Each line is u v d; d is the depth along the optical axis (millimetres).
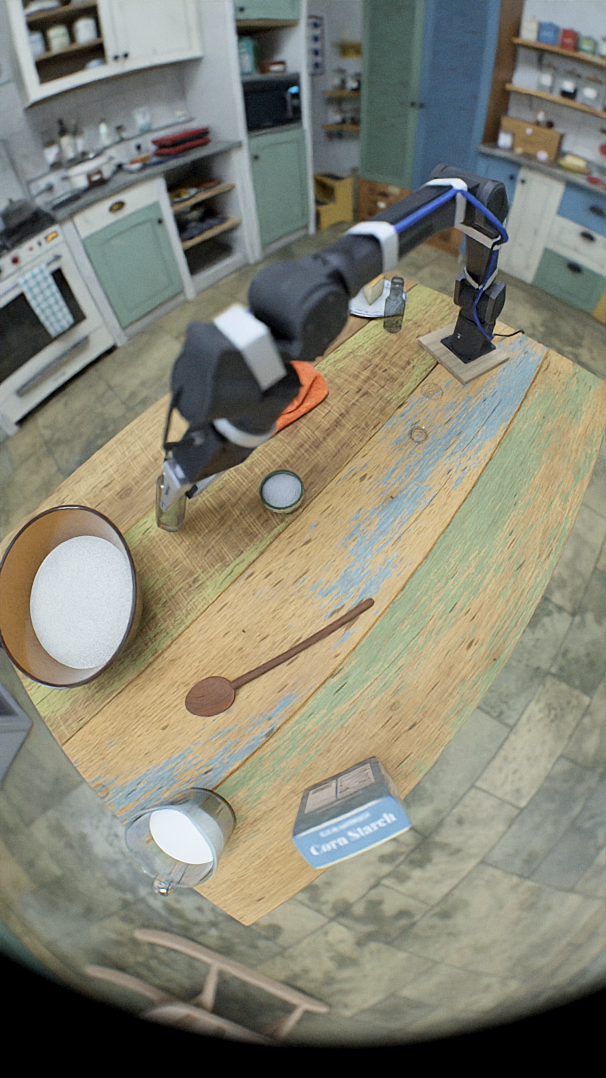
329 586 469
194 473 352
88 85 1154
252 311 303
